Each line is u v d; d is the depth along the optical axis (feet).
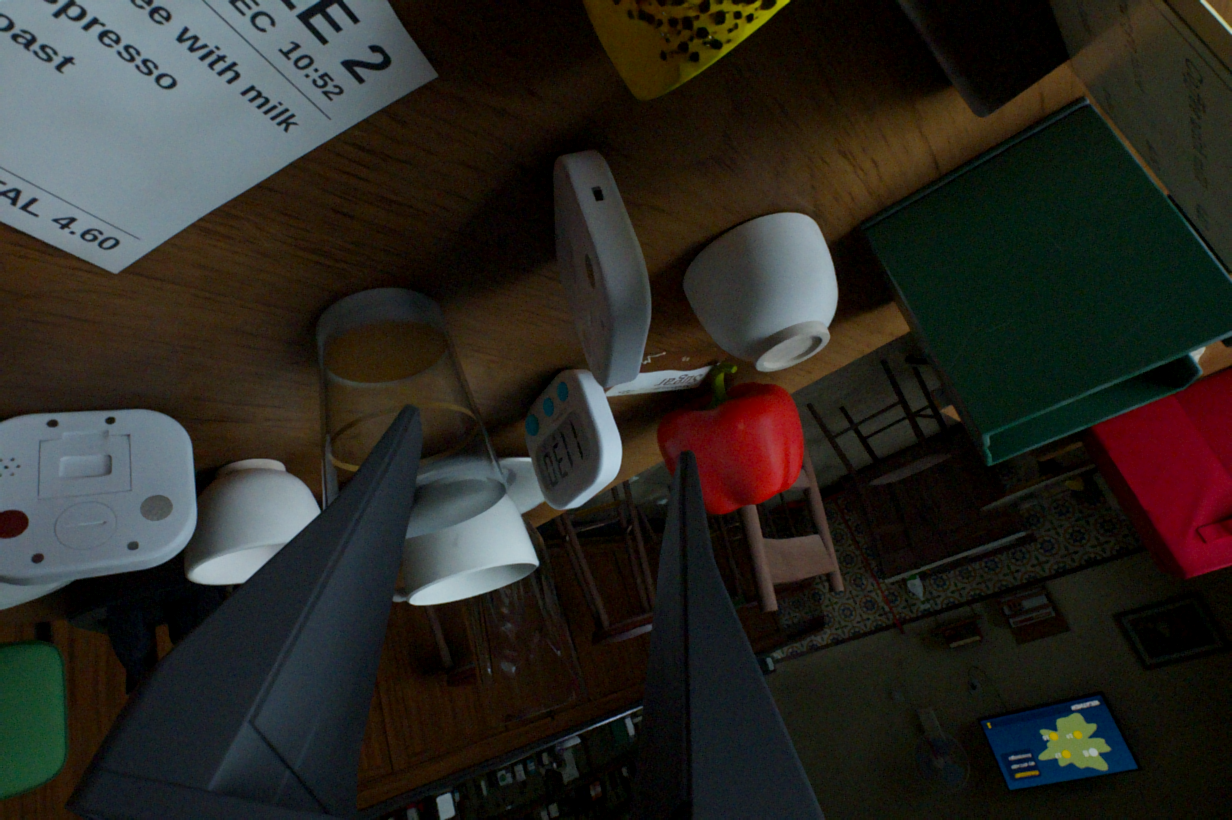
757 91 0.653
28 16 0.399
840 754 18.048
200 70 0.466
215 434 0.931
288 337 0.781
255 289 0.689
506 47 0.526
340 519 0.410
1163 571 3.952
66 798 5.712
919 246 0.896
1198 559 3.445
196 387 0.814
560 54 0.547
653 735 0.433
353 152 0.572
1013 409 0.805
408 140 0.579
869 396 11.244
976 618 15.998
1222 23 0.320
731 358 1.261
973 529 15.434
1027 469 14.298
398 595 1.357
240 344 0.765
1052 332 0.798
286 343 0.791
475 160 0.624
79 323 0.654
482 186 0.657
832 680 18.413
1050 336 0.798
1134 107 0.540
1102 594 14.918
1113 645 14.689
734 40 0.354
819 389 10.009
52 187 0.508
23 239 0.546
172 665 0.340
